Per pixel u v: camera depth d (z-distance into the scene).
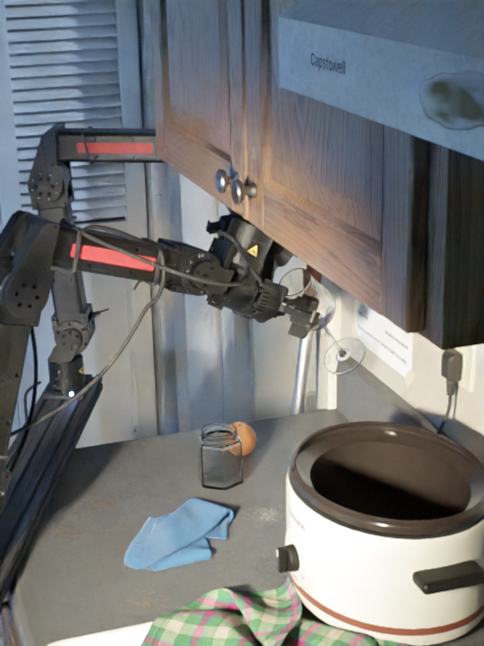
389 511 1.586
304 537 1.412
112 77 2.971
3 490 1.462
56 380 2.041
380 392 1.870
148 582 1.535
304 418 2.022
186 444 1.933
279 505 1.727
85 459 1.888
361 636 1.362
